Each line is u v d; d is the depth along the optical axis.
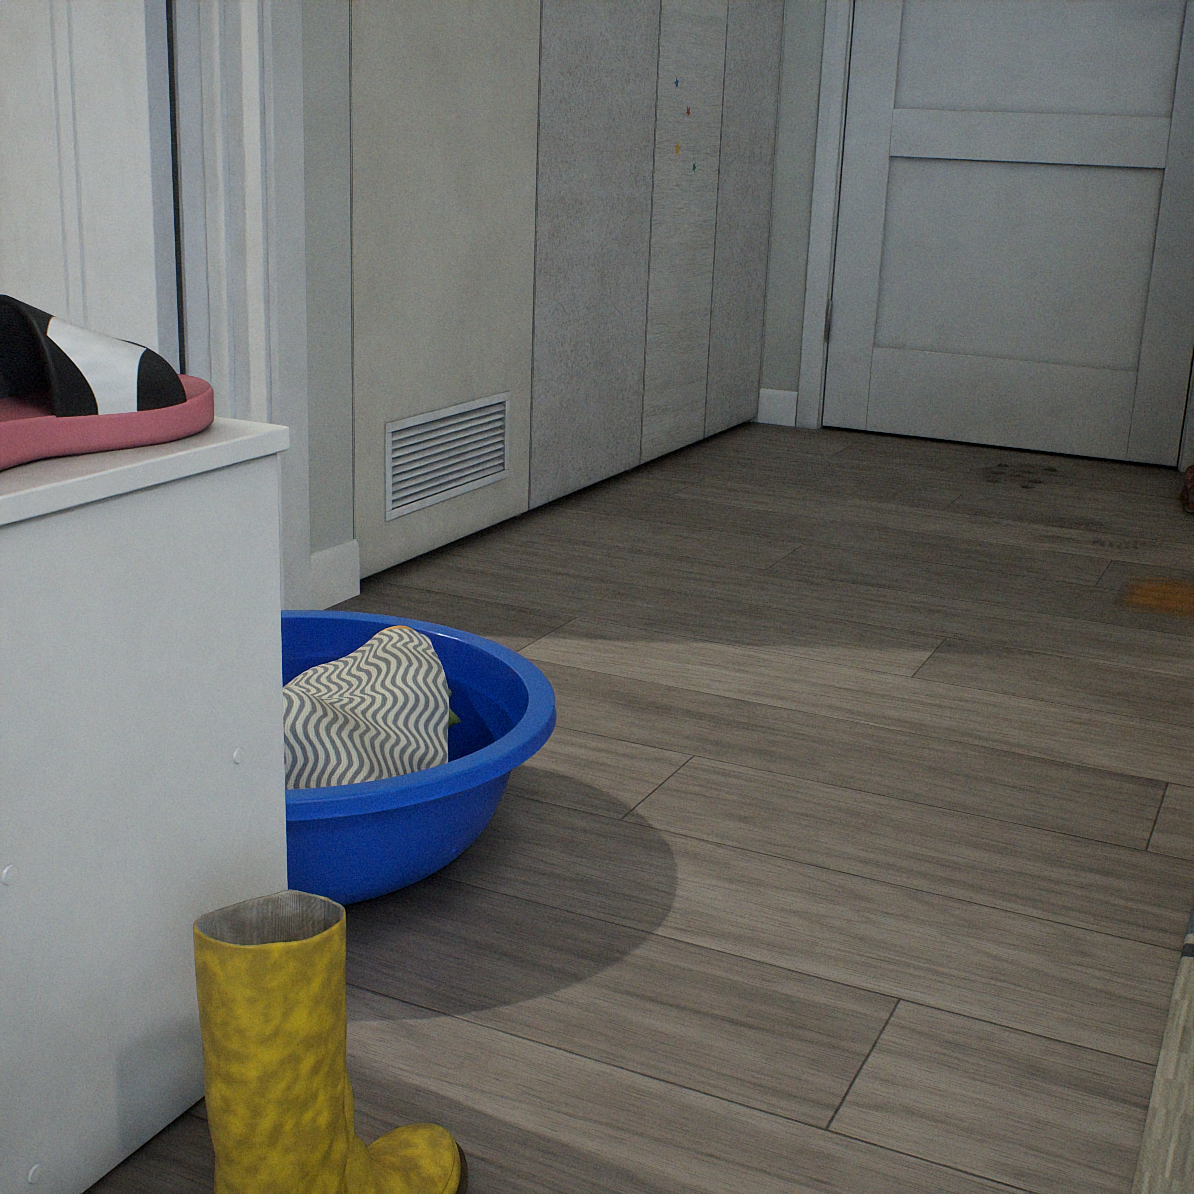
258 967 0.771
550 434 2.739
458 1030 1.164
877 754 1.724
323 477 2.133
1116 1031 1.195
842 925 1.343
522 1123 1.057
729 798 1.594
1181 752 1.763
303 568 2.098
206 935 0.775
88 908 0.928
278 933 0.851
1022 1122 1.079
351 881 1.281
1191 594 2.405
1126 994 1.249
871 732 1.788
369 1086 1.092
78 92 1.934
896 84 3.419
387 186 2.161
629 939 1.306
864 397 3.615
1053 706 1.894
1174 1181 1.014
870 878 1.432
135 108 1.904
